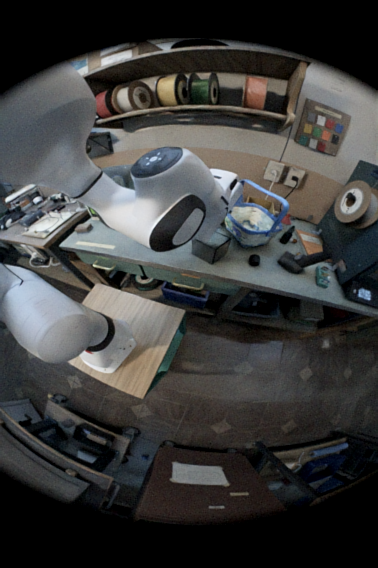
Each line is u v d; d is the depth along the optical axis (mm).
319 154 329
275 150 400
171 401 797
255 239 442
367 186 205
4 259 1523
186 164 128
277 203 668
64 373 823
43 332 111
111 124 315
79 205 603
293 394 790
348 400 638
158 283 1070
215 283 504
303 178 479
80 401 705
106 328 333
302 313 810
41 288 153
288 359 973
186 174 139
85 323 162
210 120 330
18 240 507
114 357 367
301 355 983
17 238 519
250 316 951
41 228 529
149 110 224
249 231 399
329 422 539
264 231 398
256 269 453
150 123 365
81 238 526
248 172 555
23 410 412
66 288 1278
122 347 403
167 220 178
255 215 513
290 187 553
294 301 918
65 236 586
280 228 407
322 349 996
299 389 809
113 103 164
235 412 742
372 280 318
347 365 867
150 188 145
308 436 494
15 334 104
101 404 724
